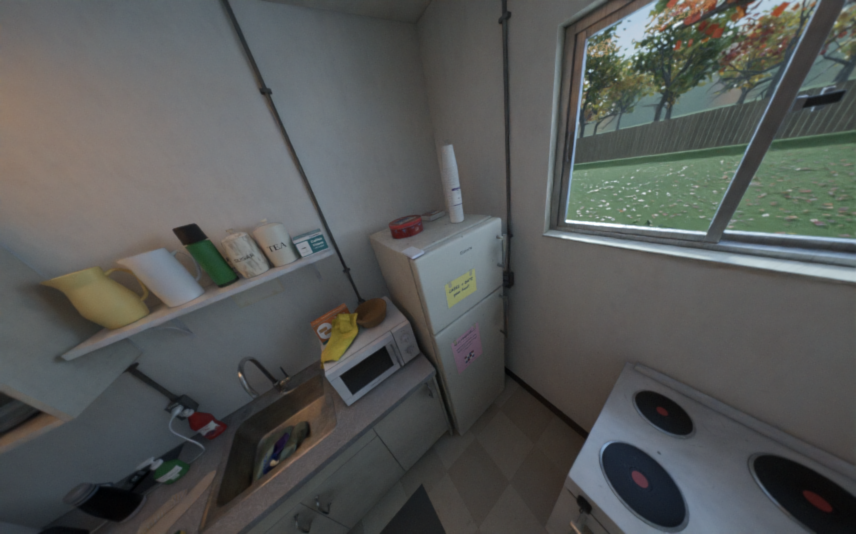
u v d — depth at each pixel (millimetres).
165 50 640
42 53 528
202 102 716
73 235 635
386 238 1061
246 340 1010
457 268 875
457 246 836
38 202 584
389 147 1161
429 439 1291
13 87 518
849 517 432
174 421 924
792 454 532
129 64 609
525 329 1349
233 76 742
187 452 917
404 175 1265
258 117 813
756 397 586
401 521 1151
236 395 1051
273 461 898
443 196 1491
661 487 534
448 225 1018
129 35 596
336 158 1021
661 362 760
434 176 1396
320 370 1191
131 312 660
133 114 639
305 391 1153
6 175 545
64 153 587
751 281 512
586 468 604
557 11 604
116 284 646
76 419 744
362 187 1137
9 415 567
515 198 1004
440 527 1099
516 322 1398
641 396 724
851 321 422
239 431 977
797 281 457
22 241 585
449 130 1177
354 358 885
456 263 862
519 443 1353
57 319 603
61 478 760
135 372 791
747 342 559
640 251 666
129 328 626
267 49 773
